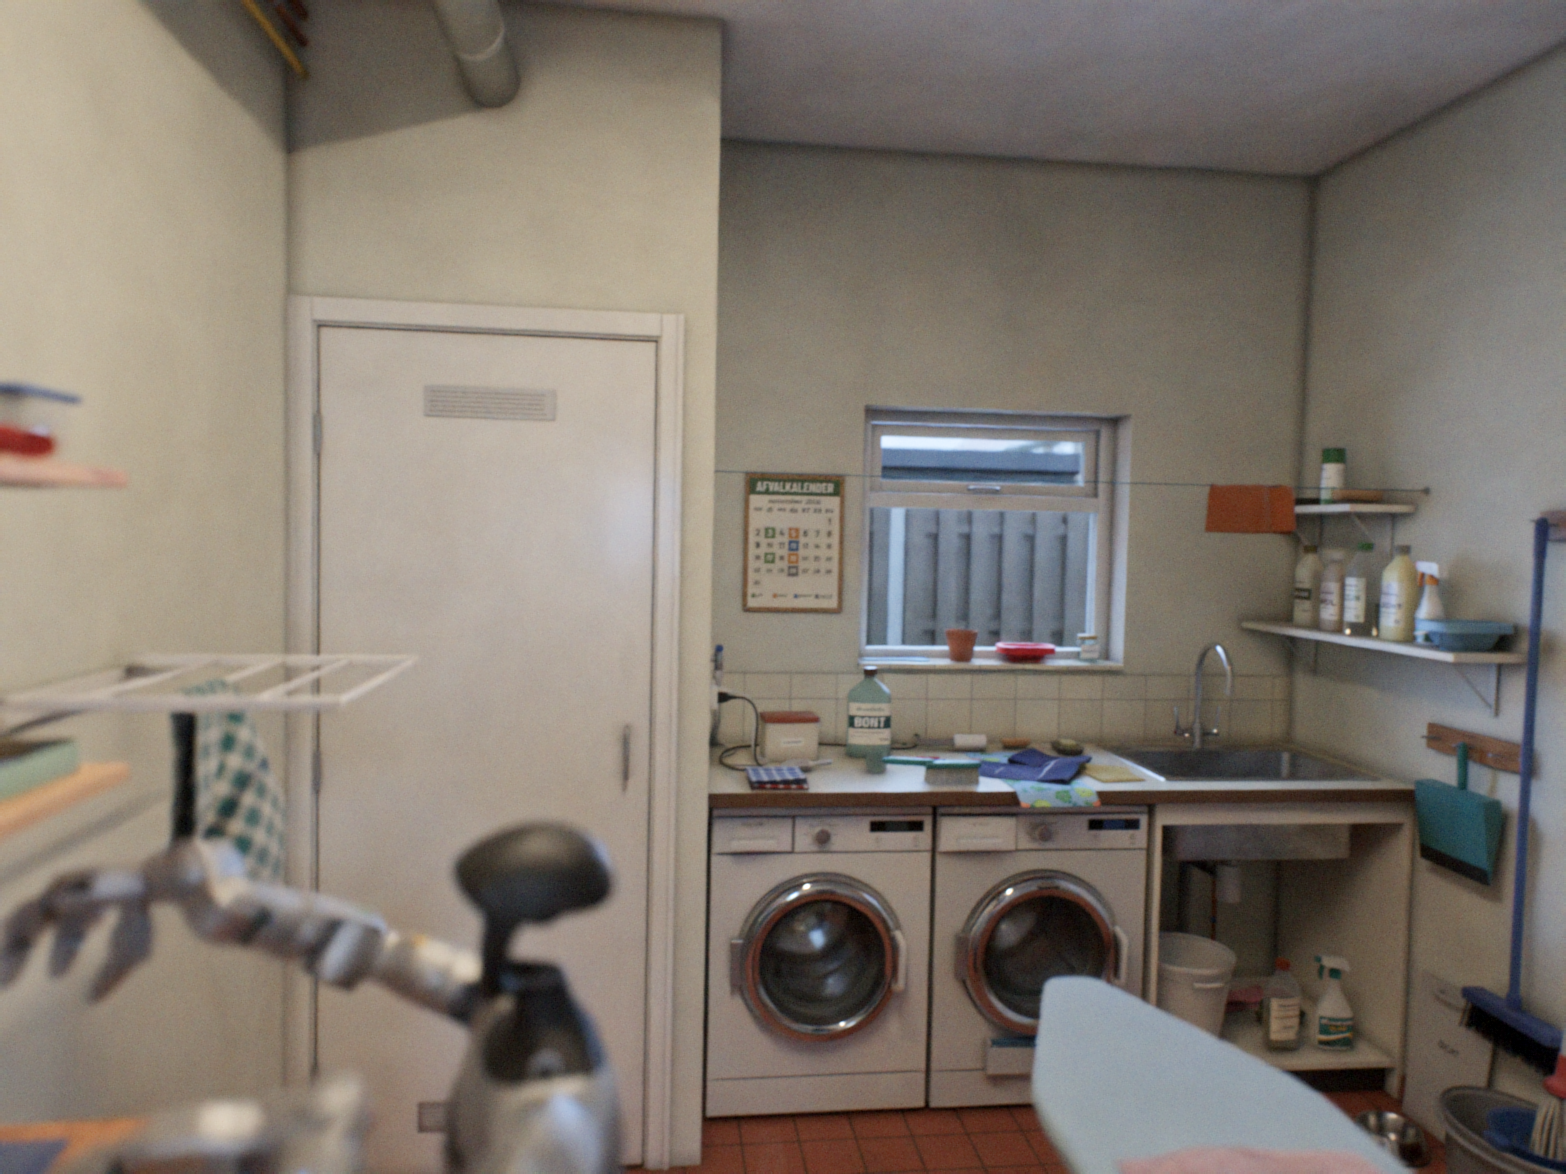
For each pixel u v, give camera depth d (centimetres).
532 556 256.9
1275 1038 312.0
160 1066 189.6
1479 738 281.2
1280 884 366.8
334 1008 256.4
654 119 255.2
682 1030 266.9
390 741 254.9
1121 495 361.8
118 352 170.2
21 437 98.5
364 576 252.3
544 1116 83.3
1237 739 364.2
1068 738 356.8
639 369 257.8
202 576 202.4
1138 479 356.2
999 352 348.2
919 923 292.4
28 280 146.2
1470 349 288.9
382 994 257.6
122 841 174.1
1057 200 348.1
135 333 175.6
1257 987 354.1
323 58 245.5
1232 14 249.1
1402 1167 123.4
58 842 155.6
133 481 175.5
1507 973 273.8
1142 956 300.4
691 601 261.9
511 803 259.1
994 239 346.2
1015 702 353.9
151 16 180.4
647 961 268.1
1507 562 275.2
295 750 251.0
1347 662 337.0
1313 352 357.1
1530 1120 250.0
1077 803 284.6
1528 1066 255.7
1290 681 365.6
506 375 254.1
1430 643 284.1
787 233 337.8
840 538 343.8
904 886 291.4
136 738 178.0
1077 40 263.1
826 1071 291.2
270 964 242.5
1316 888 347.2
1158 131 320.3
